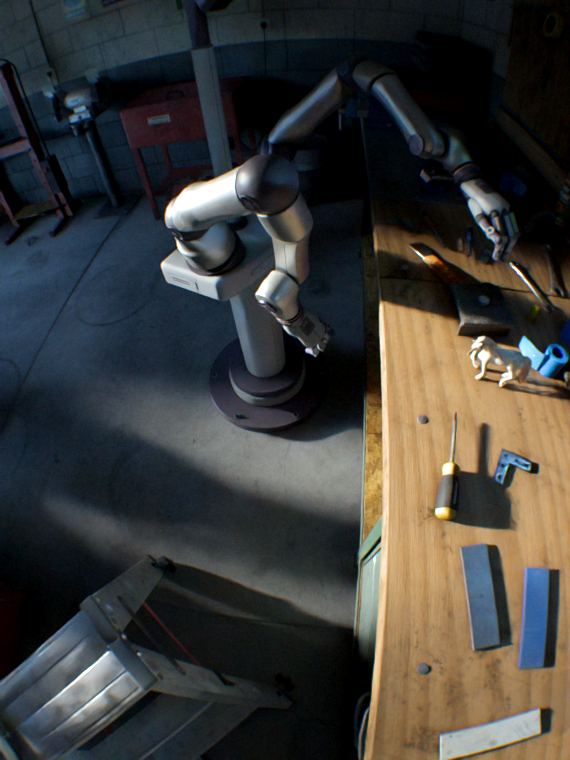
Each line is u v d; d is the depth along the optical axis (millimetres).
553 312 721
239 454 1567
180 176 2576
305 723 981
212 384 1711
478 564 466
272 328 1379
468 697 368
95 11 1617
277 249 702
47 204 2738
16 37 1649
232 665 1112
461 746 324
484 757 311
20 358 1966
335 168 2698
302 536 1366
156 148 2633
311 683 1064
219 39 1888
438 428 595
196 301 2083
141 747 582
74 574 1298
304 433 1602
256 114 2373
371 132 1277
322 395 1643
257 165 496
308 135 938
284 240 611
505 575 456
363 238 2057
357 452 1539
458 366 659
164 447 1603
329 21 1740
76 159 2687
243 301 1239
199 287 1003
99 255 2446
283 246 675
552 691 346
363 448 1408
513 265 798
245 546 1357
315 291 2062
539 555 464
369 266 1919
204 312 2030
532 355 629
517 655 389
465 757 316
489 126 1379
